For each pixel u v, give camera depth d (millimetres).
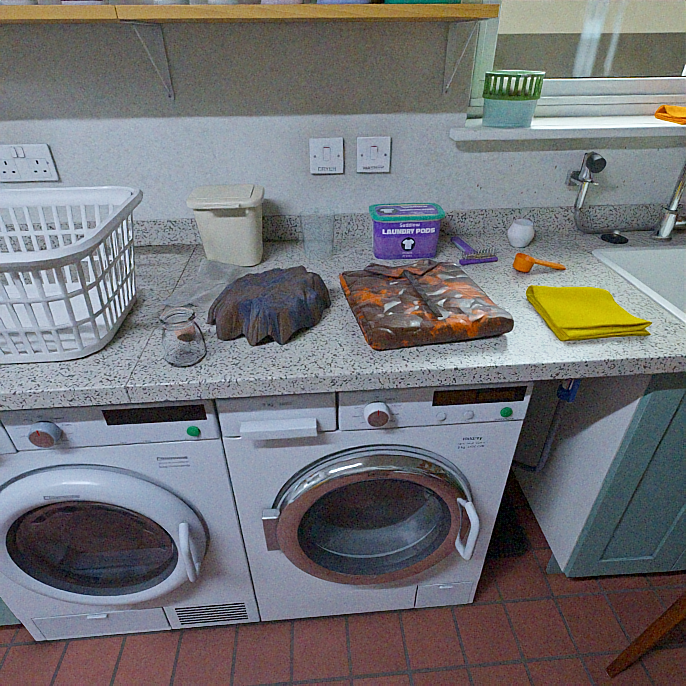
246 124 1124
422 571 1118
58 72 1035
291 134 1144
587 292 955
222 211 1038
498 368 790
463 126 1166
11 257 643
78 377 767
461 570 1213
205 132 1126
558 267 1097
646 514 1158
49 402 753
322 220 1253
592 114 1307
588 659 1210
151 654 1226
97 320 918
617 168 1256
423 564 1101
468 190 1256
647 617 1296
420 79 1101
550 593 1354
